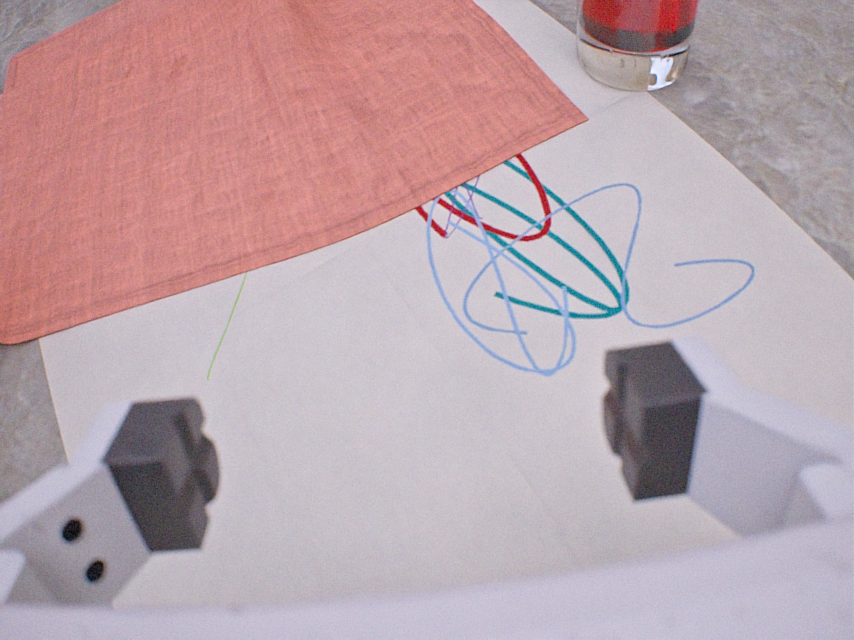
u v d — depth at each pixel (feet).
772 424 0.234
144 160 1.018
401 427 0.732
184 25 1.145
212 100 1.064
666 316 0.747
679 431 0.269
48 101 1.132
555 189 0.862
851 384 0.668
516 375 0.741
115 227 0.954
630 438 0.292
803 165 0.824
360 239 0.870
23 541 0.221
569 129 0.911
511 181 0.879
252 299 0.849
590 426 0.698
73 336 0.869
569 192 0.856
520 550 0.646
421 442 0.719
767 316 0.726
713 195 0.820
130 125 1.073
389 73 1.022
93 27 1.285
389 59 1.040
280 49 1.006
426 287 0.817
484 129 0.929
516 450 0.698
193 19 1.140
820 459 0.216
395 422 0.736
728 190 0.820
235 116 1.031
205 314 0.850
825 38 0.942
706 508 0.278
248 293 0.855
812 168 0.819
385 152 0.935
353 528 0.683
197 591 0.670
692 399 0.262
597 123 0.909
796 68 0.915
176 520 0.277
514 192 0.869
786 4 0.995
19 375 0.853
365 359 0.781
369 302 0.819
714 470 0.266
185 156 1.003
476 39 1.034
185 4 1.145
